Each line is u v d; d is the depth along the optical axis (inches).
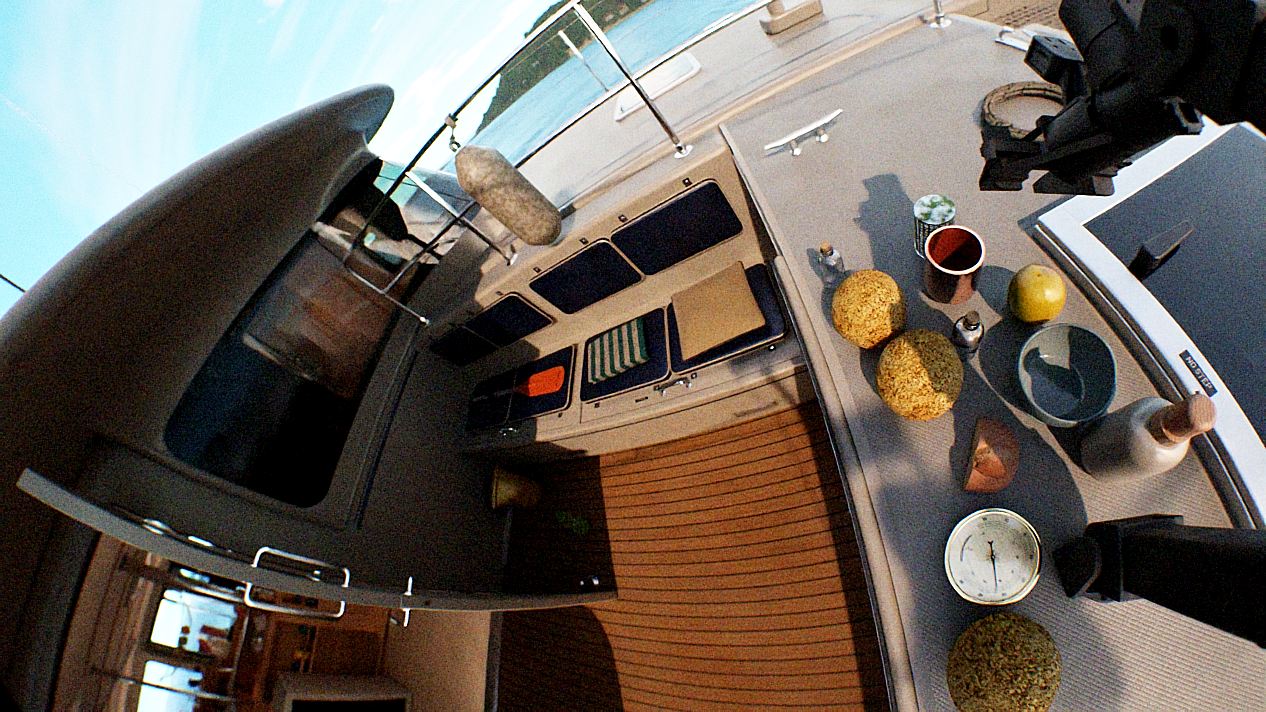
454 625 54.36
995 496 9.58
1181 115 2.57
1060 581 5.83
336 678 37.19
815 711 21.83
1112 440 5.93
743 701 26.35
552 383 59.91
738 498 47.45
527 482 67.42
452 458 65.20
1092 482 7.03
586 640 41.68
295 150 38.13
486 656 45.90
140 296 16.10
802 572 35.39
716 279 48.48
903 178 22.55
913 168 22.44
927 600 8.70
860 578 30.98
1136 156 10.66
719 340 43.61
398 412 59.47
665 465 58.14
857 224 22.95
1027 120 17.58
